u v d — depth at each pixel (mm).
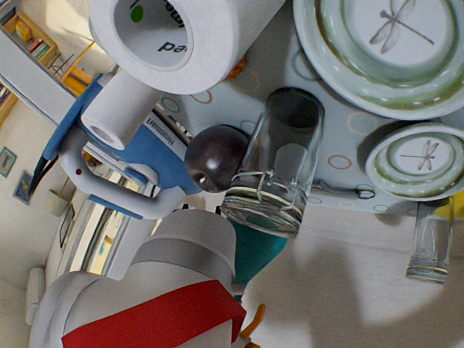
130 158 227
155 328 62
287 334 237
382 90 78
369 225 261
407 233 217
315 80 108
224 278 110
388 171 132
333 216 305
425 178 115
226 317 76
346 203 242
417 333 130
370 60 71
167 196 289
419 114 68
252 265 202
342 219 293
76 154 185
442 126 63
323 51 73
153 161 248
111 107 109
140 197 258
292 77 113
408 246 207
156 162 251
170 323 66
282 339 235
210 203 481
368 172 128
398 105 75
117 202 231
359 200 219
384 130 113
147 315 67
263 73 119
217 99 162
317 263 279
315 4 55
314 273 273
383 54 65
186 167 181
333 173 193
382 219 252
